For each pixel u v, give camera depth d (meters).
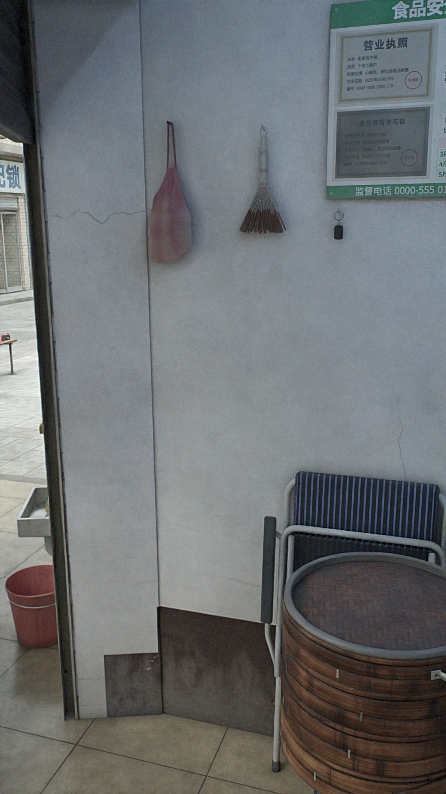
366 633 1.651
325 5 1.951
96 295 2.295
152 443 2.428
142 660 2.621
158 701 2.668
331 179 2.040
